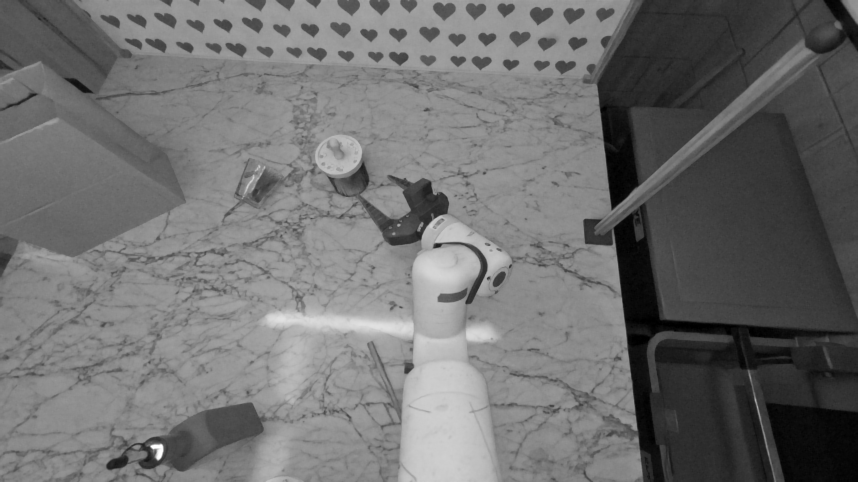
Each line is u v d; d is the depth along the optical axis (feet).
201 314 2.500
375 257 2.650
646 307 3.254
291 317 2.491
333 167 2.492
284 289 2.563
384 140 3.027
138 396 2.311
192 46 3.249
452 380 1.060
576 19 2.737
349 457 2.185
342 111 3.139
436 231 1.771
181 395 2.313
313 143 3.018
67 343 2.432
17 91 2.077
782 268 2.935
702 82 4.540
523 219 2.759
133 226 2.722
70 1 2.887
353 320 2.483
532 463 2.171
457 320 1.549
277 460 2.180
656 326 4.077
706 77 4.491
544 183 2.874
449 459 0.883
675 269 2.948
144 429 2.243
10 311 2.511
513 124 3.085
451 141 3.023
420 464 0.894
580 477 2.145
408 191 1.733
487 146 3.004
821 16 3.285
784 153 3.339
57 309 2.515
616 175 3.987
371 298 2.539
